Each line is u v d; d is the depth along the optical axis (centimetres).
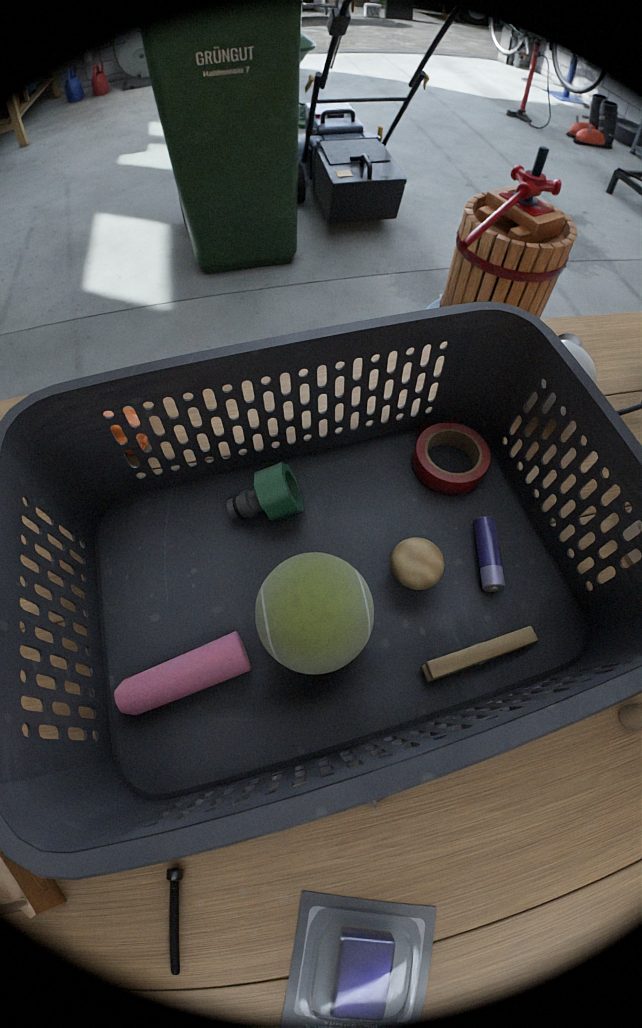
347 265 176.6
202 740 24.5
